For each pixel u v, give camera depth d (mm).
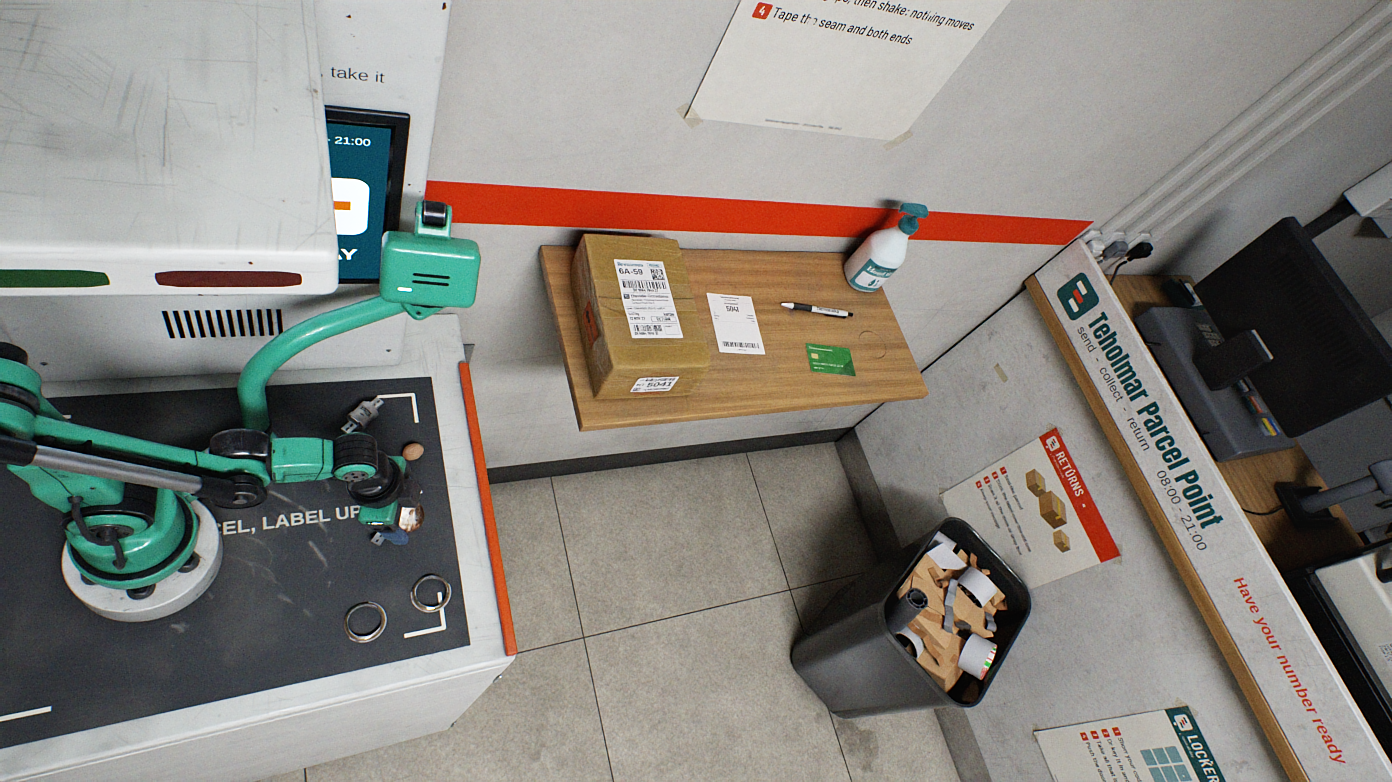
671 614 1959
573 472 2030
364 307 829
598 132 967
